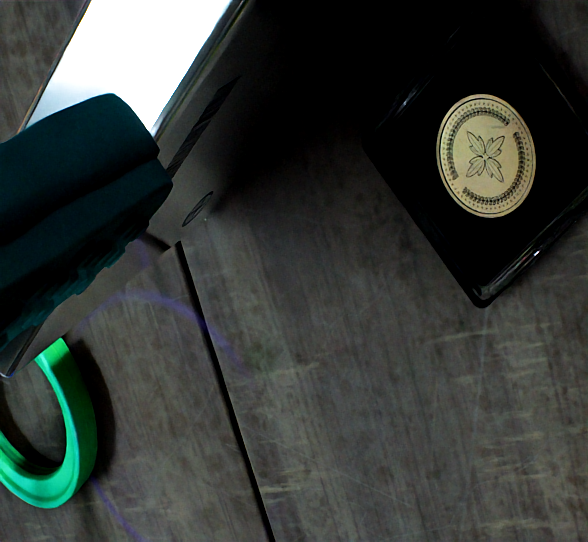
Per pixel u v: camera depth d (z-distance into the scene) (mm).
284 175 282
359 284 282
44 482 359
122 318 330
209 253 304
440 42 248
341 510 312
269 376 308
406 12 249
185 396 327
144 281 320
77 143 92
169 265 313
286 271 293
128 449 349
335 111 268
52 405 361
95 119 97
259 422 316
